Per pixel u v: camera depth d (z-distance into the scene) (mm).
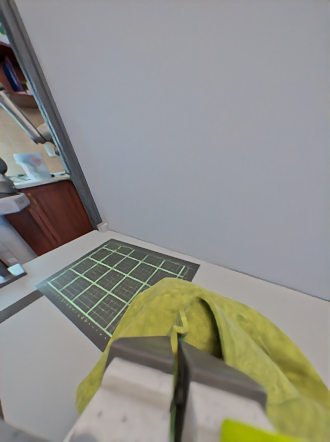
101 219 491
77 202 1463
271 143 153
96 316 220
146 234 383
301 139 139
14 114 700
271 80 131
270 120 145
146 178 280
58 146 357
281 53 121
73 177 402
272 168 163
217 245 265
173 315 138
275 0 110
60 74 269
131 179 306
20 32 258
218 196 216
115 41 188
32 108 1384
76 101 281
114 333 192
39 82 294
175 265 299
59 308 240
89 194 434
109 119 258
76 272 316
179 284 179
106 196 399
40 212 1249
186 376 53
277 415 83
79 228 1563
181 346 82
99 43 200
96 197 435
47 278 310
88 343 191
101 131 284
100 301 243
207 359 63
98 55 210
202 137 188
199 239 283
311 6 104
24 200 867
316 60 114
